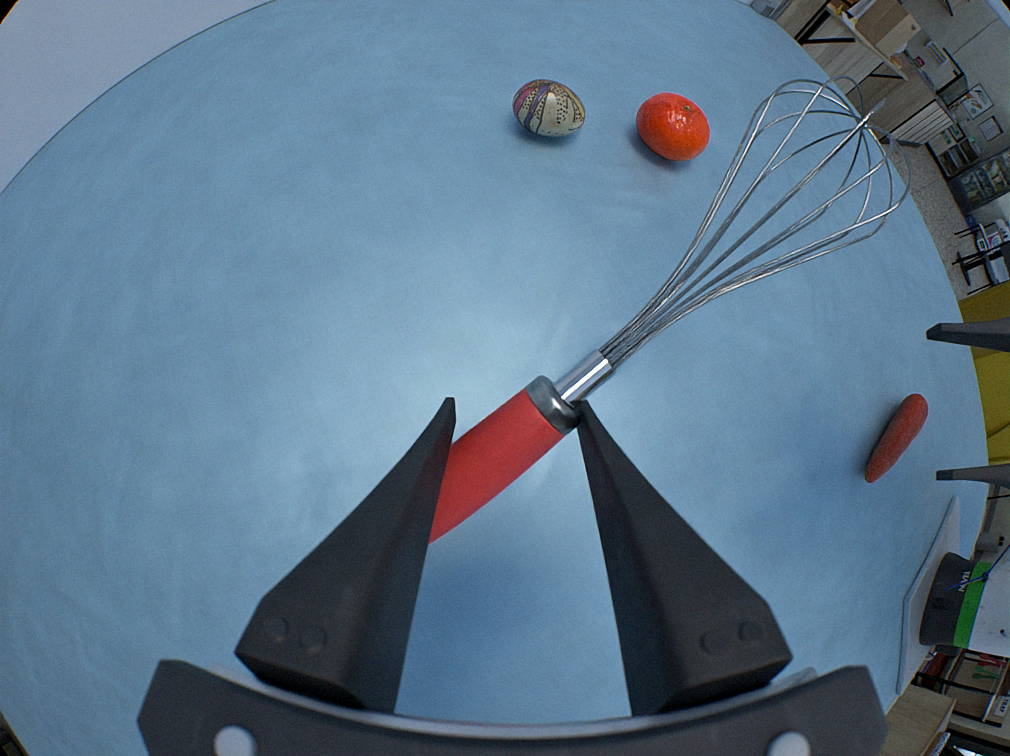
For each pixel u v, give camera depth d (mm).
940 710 615
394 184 225
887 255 339
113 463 161
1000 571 160
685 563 60
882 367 293
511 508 206
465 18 270
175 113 203
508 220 234
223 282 195
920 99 1244
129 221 185
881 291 317
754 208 283
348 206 217
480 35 267
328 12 248
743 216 277
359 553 63
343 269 210
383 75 241
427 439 109
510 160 243
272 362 195
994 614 134
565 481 213
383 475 197
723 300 255
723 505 228
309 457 191
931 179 2432
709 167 280
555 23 289
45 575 121
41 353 151
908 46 2110
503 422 127
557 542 207
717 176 280
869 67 1057
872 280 315
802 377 260
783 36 447
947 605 223
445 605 190
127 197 186
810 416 256
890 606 254
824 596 235
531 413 124
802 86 389
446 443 125
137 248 184
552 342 225
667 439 228
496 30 272
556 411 122
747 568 225
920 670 1045
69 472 148
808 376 262
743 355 250
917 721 706
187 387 182
